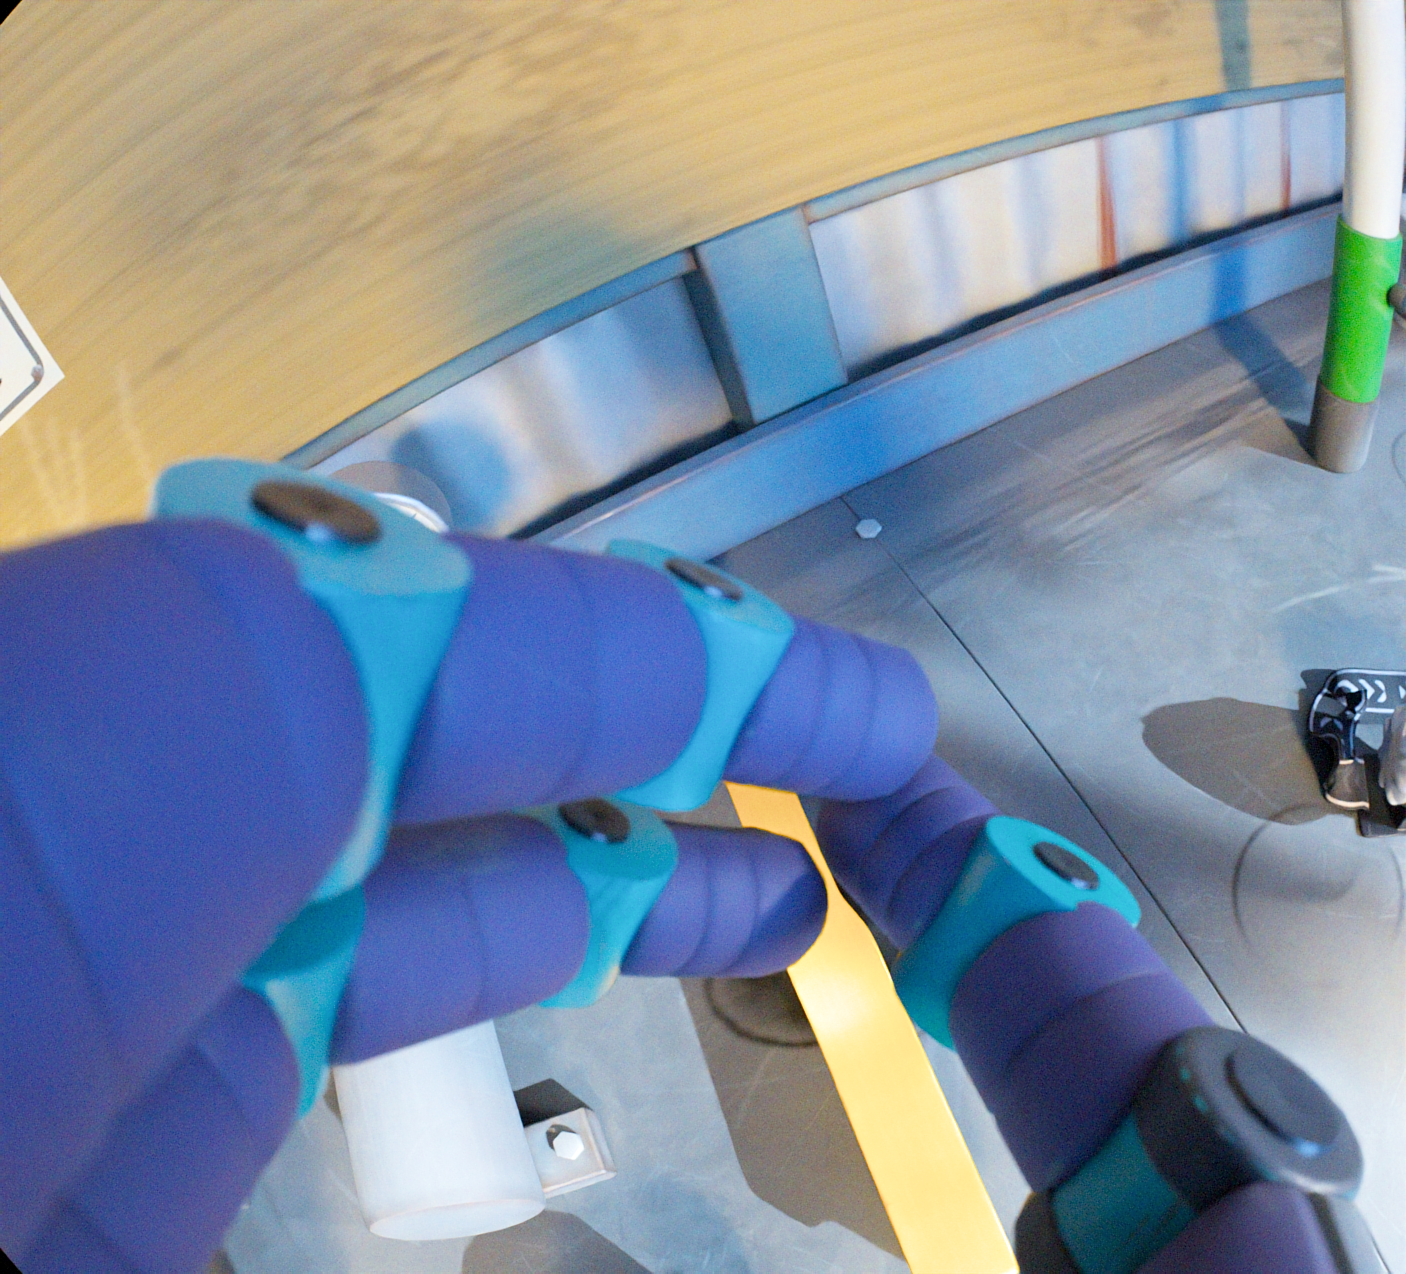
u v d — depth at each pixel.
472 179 0.280
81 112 0.189
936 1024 0.059
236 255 0.259
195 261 0.252
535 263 0.314
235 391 0.295
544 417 0.460
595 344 0.448
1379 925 0.240
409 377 0.325
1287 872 0.270
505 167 0.282
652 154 0.300
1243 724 0.316
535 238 0.307
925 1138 0.220
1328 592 0.340
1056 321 0.445
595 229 0.314
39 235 0.210
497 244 0.303
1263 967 0.251
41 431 0.260
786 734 0.056
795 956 0.068
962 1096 0.260
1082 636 0.371
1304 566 0.354
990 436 0.477
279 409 0.309
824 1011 0.254
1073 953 0.051
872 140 0.325
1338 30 0.330
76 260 0.226
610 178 0.301
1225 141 0.469
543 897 0.051
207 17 0.191
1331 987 0.234
